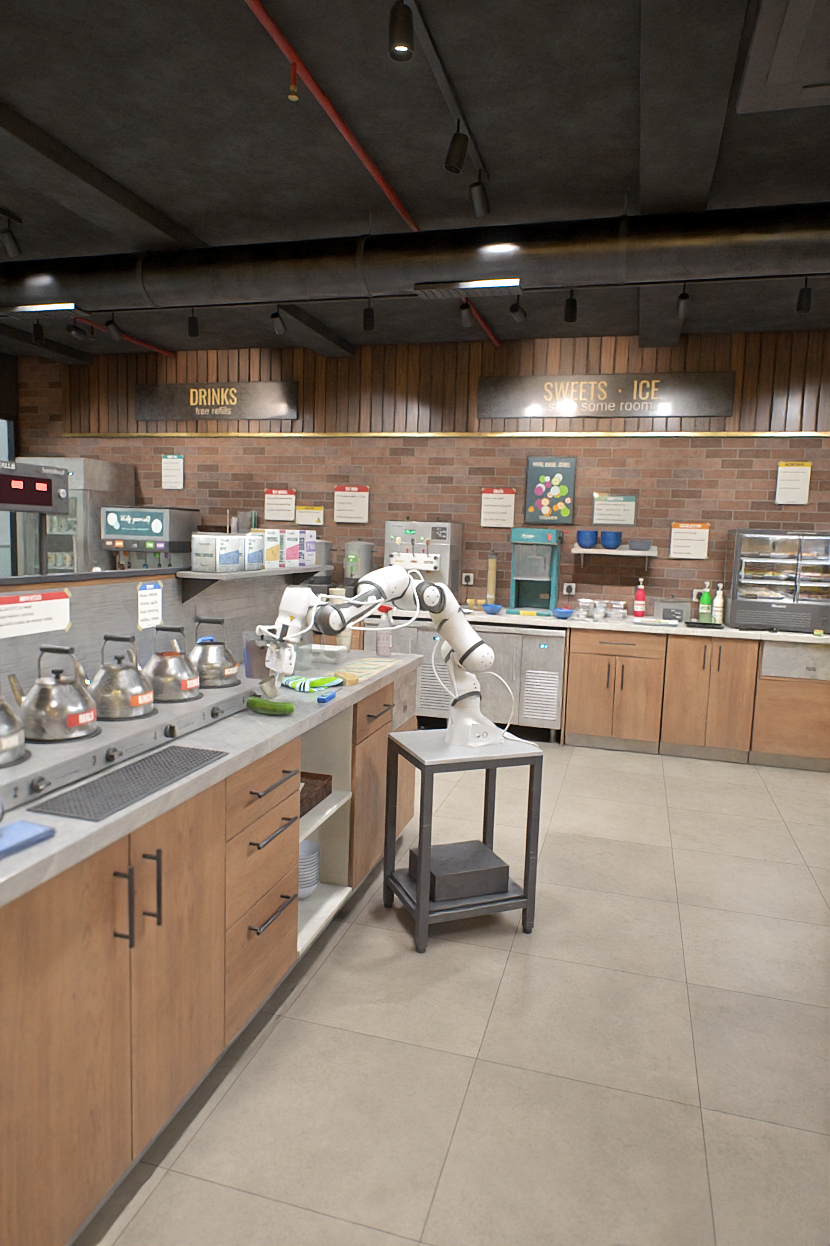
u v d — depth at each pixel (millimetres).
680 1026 2374
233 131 3005
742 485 5712
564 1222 1680
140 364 6942
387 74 2596
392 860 3037
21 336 6266
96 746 1772
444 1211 1697
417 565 5871
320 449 6581
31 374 7289
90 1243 1593
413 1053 2209
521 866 3487
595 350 5878
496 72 2564
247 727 2239
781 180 3254
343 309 5372
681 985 2594
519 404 6052
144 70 2621
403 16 2125
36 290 4158
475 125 2900
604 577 6049
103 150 3195
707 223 3234
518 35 2371
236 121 2931
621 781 4765
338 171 3310
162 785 1702
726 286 4617
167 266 3920
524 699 5566
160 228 3805
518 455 6134
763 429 5618
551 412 5992
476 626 5590
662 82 2436
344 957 2694
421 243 3565
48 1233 1430
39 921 1356
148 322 5897
